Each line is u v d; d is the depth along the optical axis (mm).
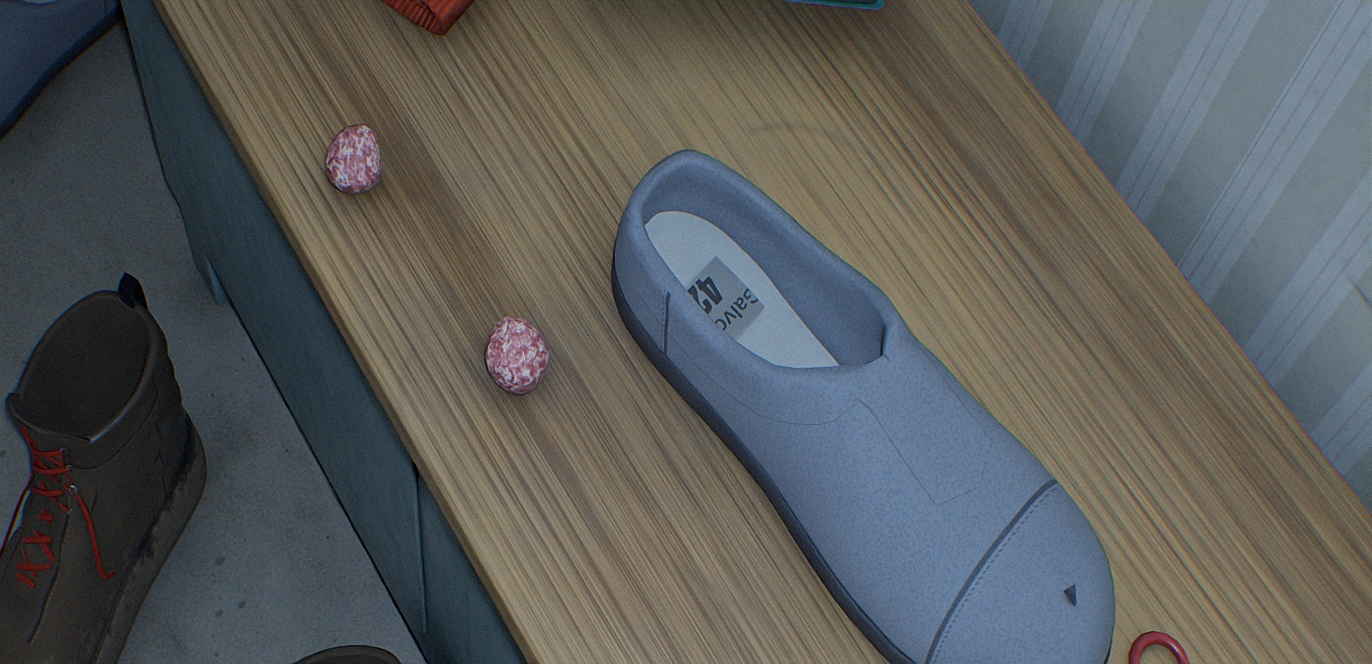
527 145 737
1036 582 614
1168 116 757
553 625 643
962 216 746
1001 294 730
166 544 1117
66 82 1284
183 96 926
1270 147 709
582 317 702
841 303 664
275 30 749
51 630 1028
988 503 617
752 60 771
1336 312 716
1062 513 628
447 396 680
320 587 1132
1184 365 725
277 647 1111
